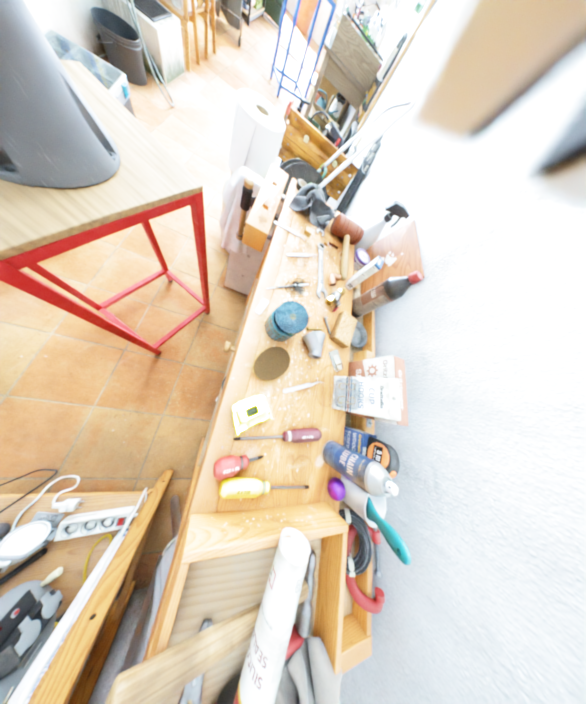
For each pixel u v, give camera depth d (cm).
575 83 33.2
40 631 40.7
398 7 165.6
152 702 14.9
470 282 40.4
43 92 20.9
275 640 18.9
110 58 121.7
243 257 100.5
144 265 105.2
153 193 34.1
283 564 21.7
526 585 22.9
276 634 19.1
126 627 61.1
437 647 27.8
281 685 24.3
